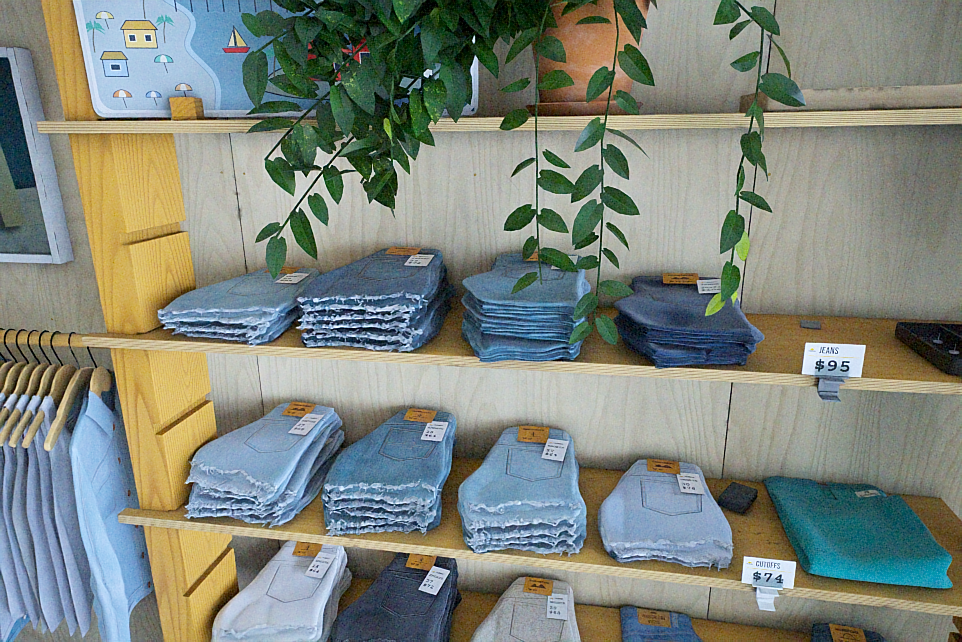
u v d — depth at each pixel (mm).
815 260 1407
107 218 1284
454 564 1732
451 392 1658
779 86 897
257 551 1925
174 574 1525
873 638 1573
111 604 1433
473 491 1387
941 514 1435
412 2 949
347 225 1577
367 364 1678
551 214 975
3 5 1574
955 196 1324
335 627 1553
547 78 922
